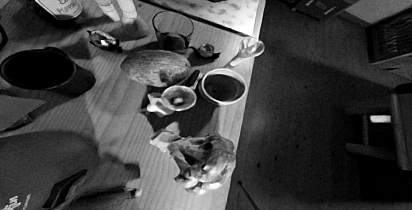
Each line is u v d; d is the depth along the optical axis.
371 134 1.568
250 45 0.343
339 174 1.607
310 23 2.071
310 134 1.608
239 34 0.444
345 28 2.331
